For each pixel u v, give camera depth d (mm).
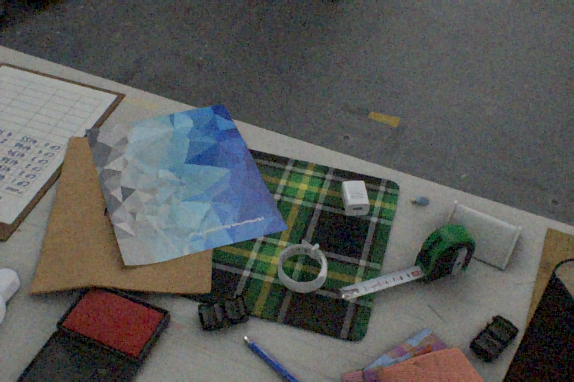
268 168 985
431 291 852
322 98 2492
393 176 987
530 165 2287
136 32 2738
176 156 995
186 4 2887
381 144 2335
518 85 2579
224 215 918
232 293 837
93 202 931
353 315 821
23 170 967
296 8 2891
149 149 1004
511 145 2351
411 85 2560
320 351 791
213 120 1055
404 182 979
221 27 2779
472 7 2938
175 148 1007
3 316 804
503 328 808
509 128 2411
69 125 1033
